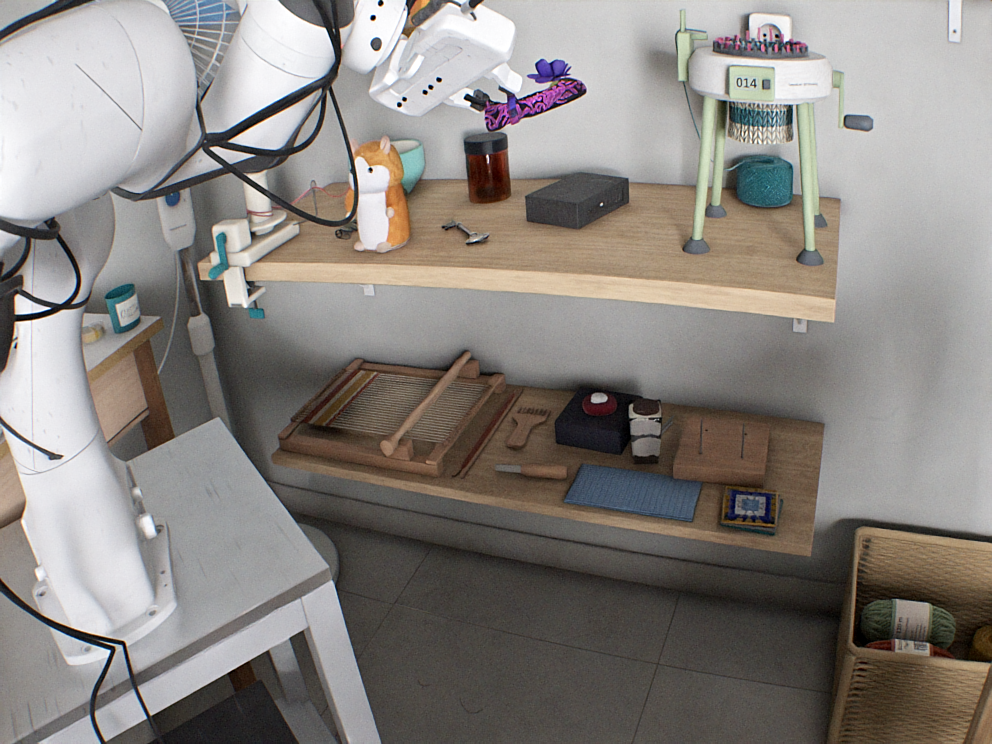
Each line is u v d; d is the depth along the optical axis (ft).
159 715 4.667
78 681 1.988
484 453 4.613
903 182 3.906
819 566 5.182
